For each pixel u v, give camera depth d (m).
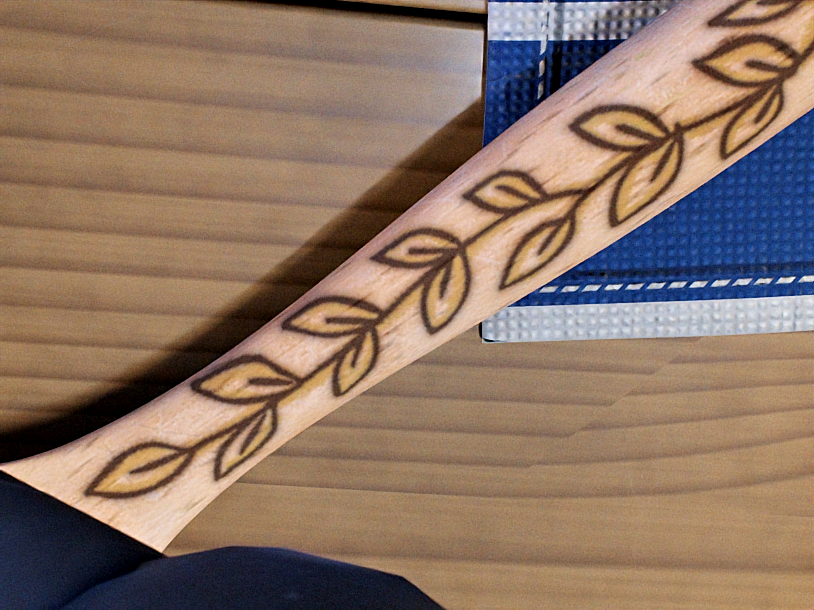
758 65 0.245
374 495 0.283
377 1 0.257
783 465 0.288
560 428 0.282
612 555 0.290
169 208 0.265
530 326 0.274
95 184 0.262
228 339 0.272
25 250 0.265
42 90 0.257
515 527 0.287
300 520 0.283
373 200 0.267
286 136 0.263
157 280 0.268
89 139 0.260
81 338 0.270
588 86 0.248
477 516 0.286
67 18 0.254
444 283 0.253
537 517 0.287
